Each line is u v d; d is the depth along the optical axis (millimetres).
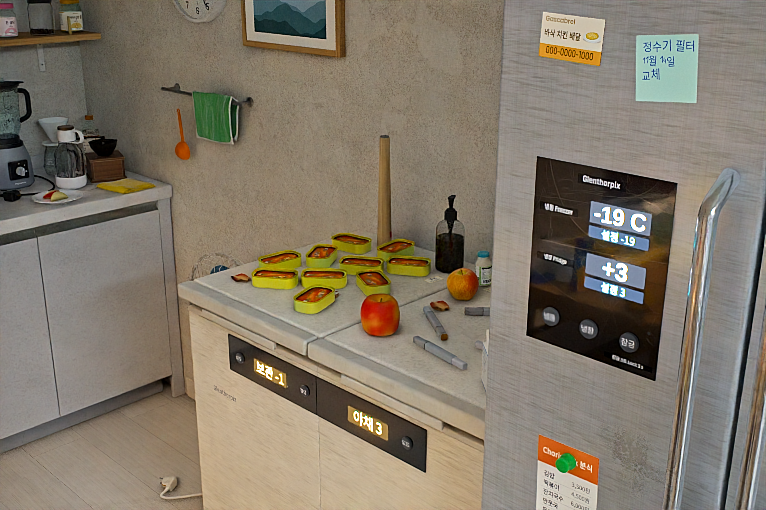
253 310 1927
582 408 1234
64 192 3129
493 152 2194
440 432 1600
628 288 1135
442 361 1693
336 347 1751
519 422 1323
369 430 1735
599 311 1175
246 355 1985
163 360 3456
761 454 1007
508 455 1355
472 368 1665
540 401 1285
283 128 2750
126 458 3121
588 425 1234
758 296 1019
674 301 1096
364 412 1734
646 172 1082
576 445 1257
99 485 2966
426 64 2281
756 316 1026
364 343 1769
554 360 1250
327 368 1810
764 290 1012
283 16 2600
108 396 3316
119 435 3267
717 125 1007
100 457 3127
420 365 1677
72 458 3121
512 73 1188
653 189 1079
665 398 1137
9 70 3360
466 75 2198
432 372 1649
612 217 1127
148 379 3427
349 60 2476
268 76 2743
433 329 1833
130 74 3312
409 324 1857
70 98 3555
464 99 2220
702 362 1088
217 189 3082
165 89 3075
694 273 1005
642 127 1072
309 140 2676
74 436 3260
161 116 3228
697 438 1117
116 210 3160
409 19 2287
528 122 1188
